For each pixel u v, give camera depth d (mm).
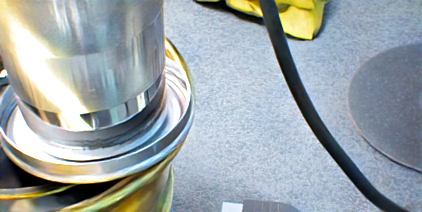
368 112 642
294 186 601
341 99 653
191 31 695
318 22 695
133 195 465
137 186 440
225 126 633
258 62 675
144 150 438
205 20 704
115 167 436
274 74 668
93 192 452
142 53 424
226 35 693
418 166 612
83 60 411
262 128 633
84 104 425
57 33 401
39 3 393
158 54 436
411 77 666
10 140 463
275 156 617
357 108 645
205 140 624
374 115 641
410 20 710
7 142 449
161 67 443
